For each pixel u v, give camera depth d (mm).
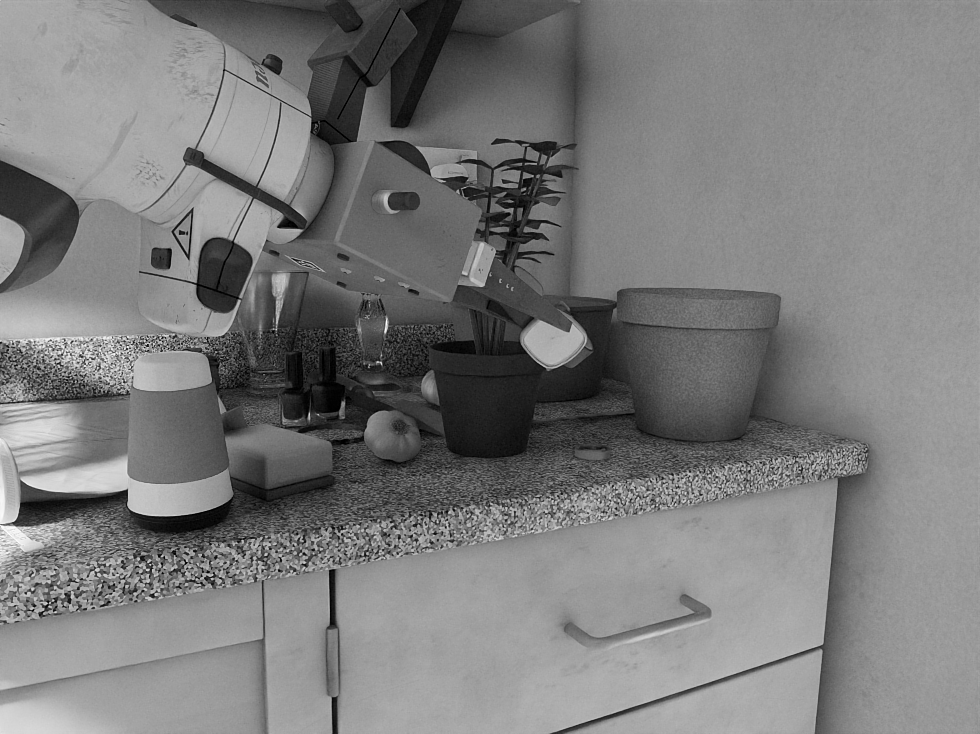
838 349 827
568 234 1231
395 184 397
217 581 494
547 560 640
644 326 766
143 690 512
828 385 840
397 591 580
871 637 810
